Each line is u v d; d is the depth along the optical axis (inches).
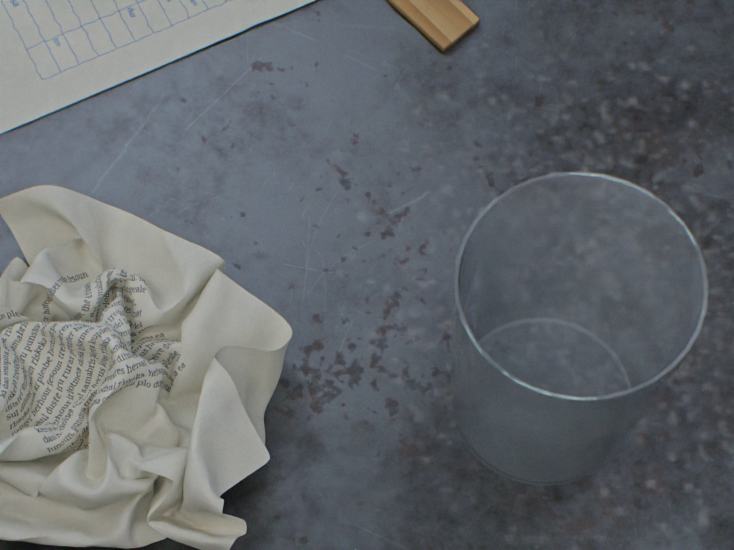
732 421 30.42
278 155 31.92
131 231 31.04
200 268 30.31
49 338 29.76
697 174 31.79
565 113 32.16
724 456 30.24
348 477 30.14
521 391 30.59
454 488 30.08
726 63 32.44
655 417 30.44
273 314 30.16
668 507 29.97
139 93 32.29
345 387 30.62
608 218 31.55
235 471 29.00
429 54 32.52
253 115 32.16
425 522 29.90
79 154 31.93
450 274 31.24
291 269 31.27
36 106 32.16
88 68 32.39
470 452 30.27
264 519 29.92
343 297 31.11
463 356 30.78
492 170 31.83
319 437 30.35
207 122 32.12
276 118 32.14
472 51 32.53
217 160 31.90
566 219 31.54
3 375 29.16
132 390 29.25
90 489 28.82
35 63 32.42
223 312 29.91
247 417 29.11
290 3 32.78
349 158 31.90
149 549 29.77
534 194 31.69
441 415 30.46
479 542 29.80
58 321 30.71
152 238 30.75
